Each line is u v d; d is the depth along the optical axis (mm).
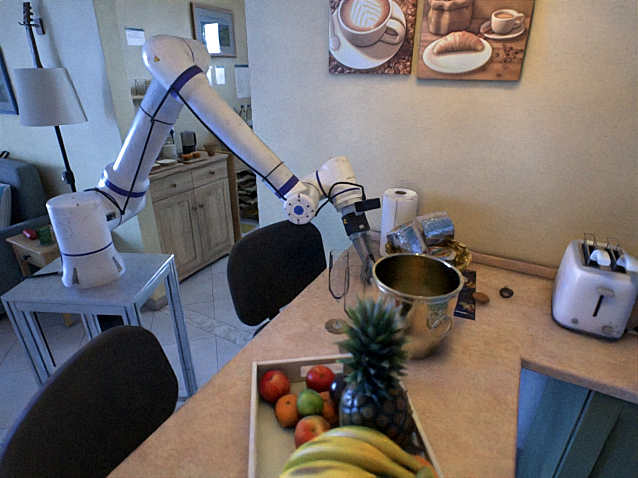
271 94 1506
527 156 1146
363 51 1253
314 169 1537
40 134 2478
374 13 1193
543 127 1098
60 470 643
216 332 2351
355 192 1191
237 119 1061
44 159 2571
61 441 660
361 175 1444
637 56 942
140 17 2545
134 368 861
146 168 1303
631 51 944
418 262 968
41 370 1300
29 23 2003
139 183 1327
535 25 1020
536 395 1422
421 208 1374
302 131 1499
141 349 881
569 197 1131
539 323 1013
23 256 2247
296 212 1102
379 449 522
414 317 809
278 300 1390
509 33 1041
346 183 1142
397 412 577
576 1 961
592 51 982
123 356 835
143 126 1204
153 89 1156
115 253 1298
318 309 1074
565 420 1029
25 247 2211
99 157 2242
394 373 515
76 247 1182
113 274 1266
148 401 889
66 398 690
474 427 718
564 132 1078
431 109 1232
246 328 2388
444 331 861
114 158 2173
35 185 2526
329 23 1273
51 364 2089
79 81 2073
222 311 2555
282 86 1469
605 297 912
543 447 1203
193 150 2971
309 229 1455
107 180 1284
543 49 1031
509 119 1134
